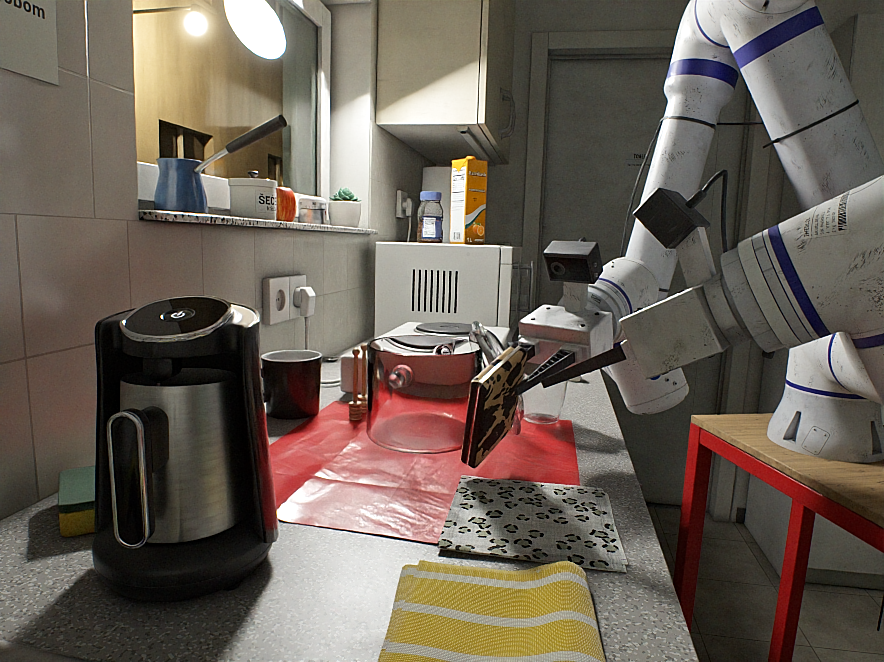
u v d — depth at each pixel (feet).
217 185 3.391
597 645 1.255
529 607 1.395
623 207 8.317
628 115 8.126
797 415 3.482
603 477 2.274
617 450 2.584
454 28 4.939
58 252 1.916
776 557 7.044
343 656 1.241
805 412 3.415
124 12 2.127
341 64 4.998
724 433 3.750
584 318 2.458
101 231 2.099
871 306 1.350
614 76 8.086
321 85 4.766
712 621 6.040
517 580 1.506
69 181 1.941
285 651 1.248
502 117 6.445
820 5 7.191
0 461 1.743
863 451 3.250
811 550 6.590
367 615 1.384
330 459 2.364
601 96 8.156
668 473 8.743
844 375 3.057
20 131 1.743
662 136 3.163
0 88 1.665
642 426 8.714
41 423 1.887
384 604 1.429
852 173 2.570
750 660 5.450
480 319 4.846
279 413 2.861
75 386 2.022
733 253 1.577
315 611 1.391
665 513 8.556
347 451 2.457
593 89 8.162
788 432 3.502
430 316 4.921
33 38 1.757
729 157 7.962
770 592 6.580
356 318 4.947
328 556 1.640
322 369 4.005
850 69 5.866
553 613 1.345
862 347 1.420
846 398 3.282
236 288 3.041
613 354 1.816
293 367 2.814
